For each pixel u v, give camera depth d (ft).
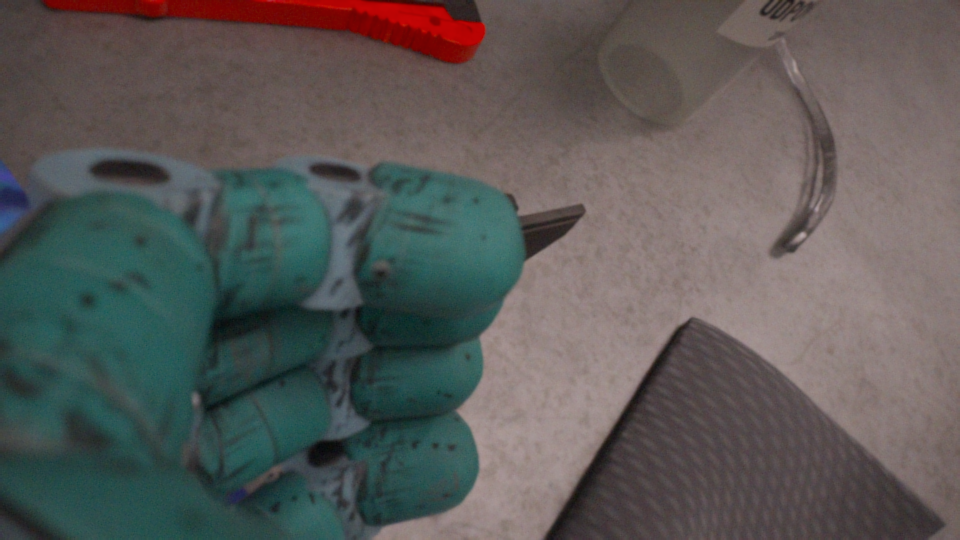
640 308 0.849
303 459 0.399
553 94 0.957
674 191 0.967
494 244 0.265
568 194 0.885
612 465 0.697
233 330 0.281
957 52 1.564
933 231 1.188
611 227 0.889
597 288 0.836
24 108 0.657
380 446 0.395
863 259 1.072
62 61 0.694
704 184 0.999
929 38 1.535
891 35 1.462
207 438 0.321
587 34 1.045
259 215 0.220
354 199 0.246
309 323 0.307
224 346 0.278
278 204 0.228
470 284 0.265
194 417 0.284
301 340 0.306
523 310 0.781
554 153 0.908
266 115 0.761
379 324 0.333
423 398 0.383
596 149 0.942
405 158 0.809
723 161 1.040
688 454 0.702
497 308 0.346
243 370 0.288
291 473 0.388
